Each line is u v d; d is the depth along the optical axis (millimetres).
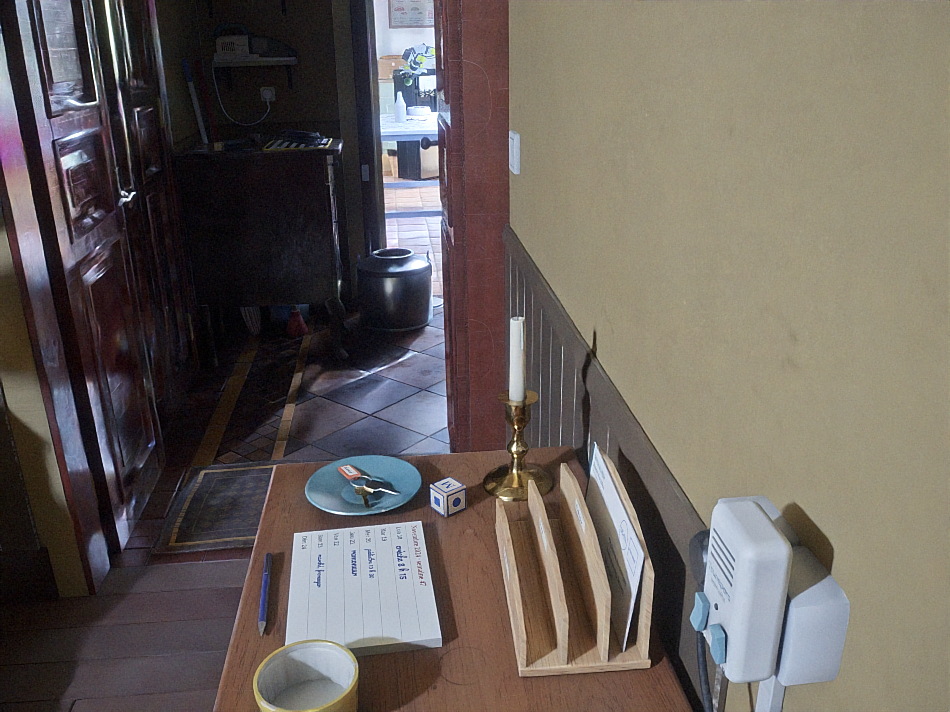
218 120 4072
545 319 1450
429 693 745
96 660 1921
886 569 457
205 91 3856
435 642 800
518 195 1751
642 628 760
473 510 1033
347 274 4421
